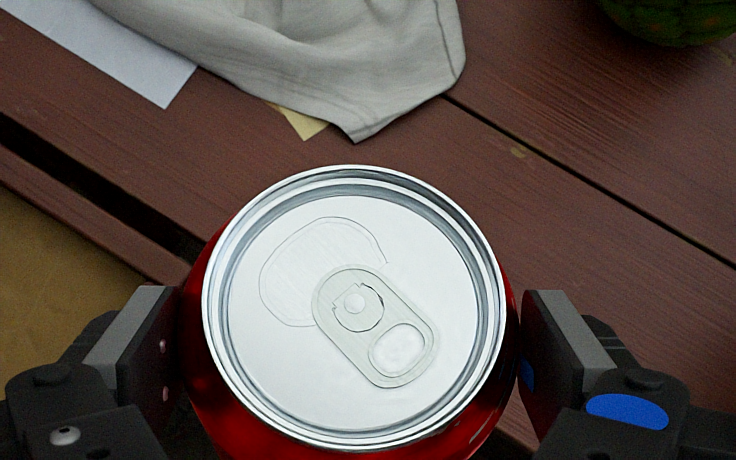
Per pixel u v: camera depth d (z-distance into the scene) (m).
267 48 0.447
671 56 0.484
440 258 0.151
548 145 0.468
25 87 0.466
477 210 0.457
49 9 0.477
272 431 0.133
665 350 0.441
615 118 0.473
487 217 0.456
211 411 0.142
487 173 0.462
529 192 0.461
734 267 0.457
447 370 0.142
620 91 0.477
